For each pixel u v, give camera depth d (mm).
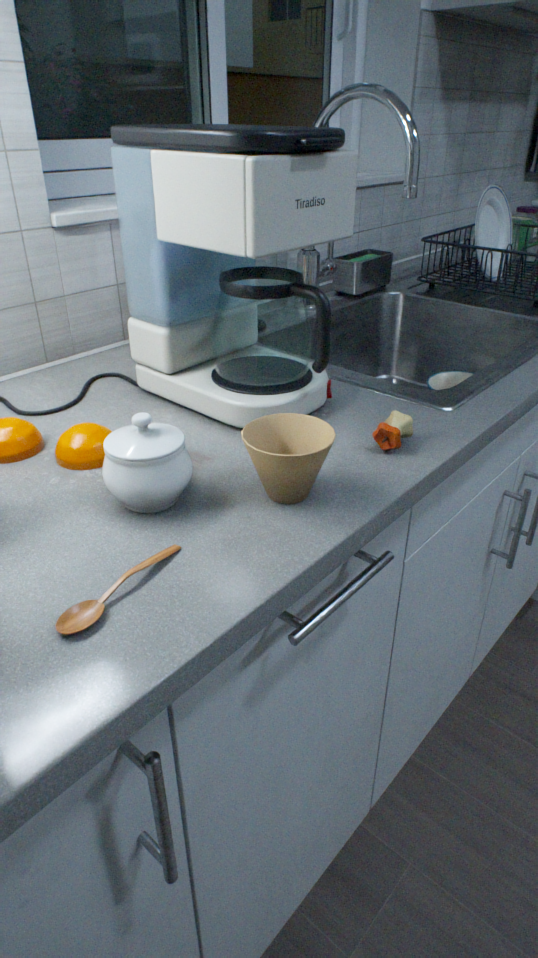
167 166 664
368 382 896
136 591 507
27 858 442
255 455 583
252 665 599
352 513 607
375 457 706
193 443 735
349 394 865
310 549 556
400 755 1140
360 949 1052
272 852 808
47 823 446
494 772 1336
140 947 617
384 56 1462
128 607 490
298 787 801
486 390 879
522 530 1190
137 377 858
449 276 1518
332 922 1087
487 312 1243
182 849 616
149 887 591
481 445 777
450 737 1411
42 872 460
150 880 588
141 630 468
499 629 1443
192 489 645
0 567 533
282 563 539
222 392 768
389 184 1491
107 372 937
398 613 870
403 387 881
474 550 1057
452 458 714
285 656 646
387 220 1538
